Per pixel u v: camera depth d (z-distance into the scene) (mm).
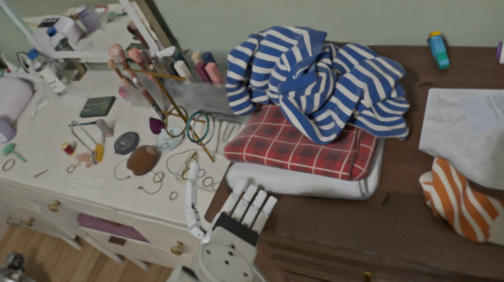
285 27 819
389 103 756
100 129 1271
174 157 1155
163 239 1195
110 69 1562
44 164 1330
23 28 1429
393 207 743
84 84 1525
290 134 835
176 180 1085
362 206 764
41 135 1430
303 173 798
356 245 725
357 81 747
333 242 742
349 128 799
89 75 1550
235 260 586
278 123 863
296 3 1022
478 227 667
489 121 775
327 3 989
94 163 1231
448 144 777
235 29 1167
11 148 1429
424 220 710
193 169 750
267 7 1065
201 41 1257
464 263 648
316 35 778
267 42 801
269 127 862
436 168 702
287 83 726
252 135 850
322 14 1019
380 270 798
